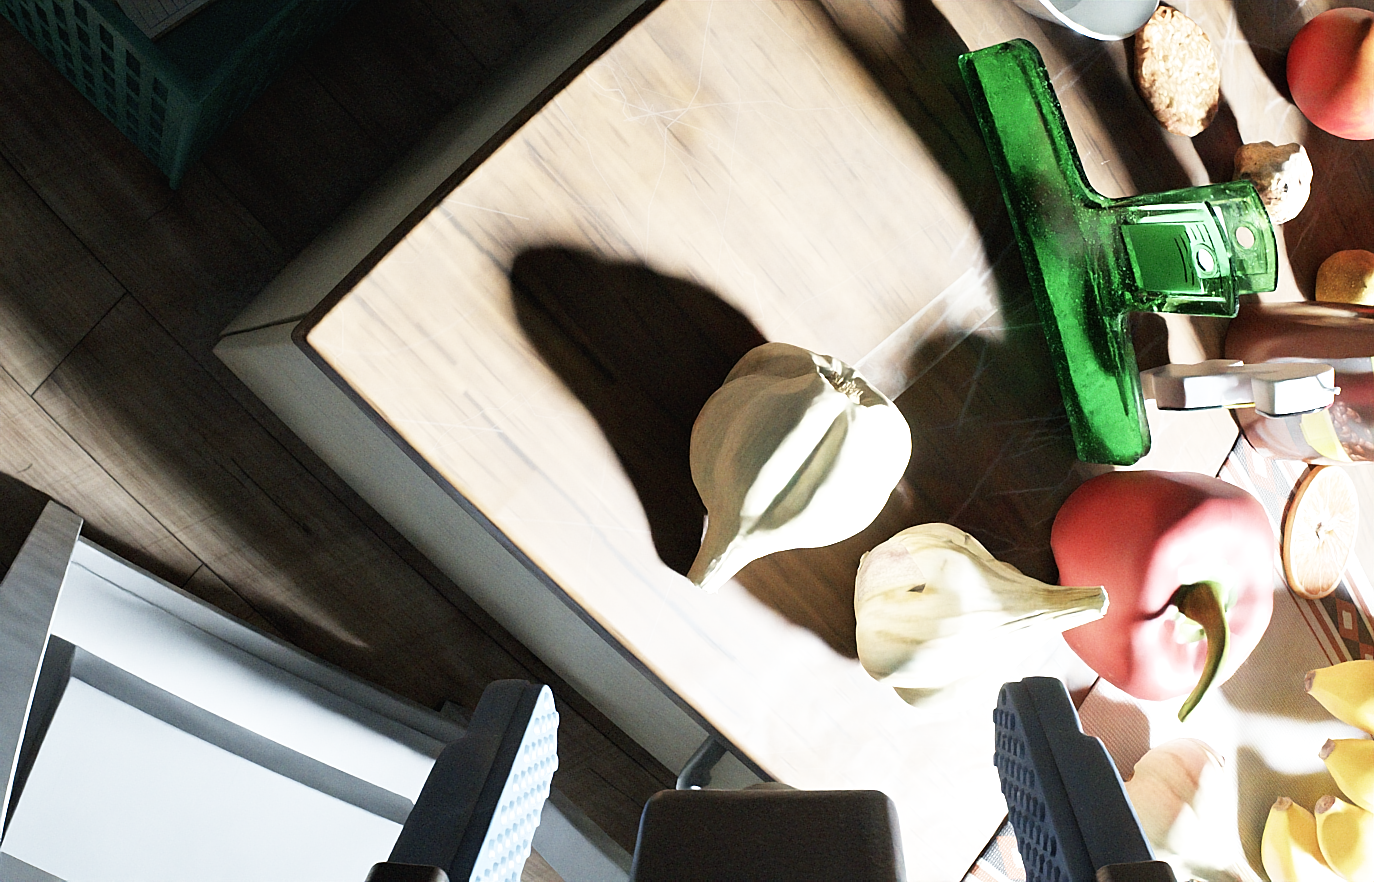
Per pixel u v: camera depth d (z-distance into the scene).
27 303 0.934
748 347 0.336
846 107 0.347
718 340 0.332
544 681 1.193
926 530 0.348
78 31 0.696
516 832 0.160
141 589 0.874
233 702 0.902
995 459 0.382
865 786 0.367
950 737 0.382
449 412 0.297
